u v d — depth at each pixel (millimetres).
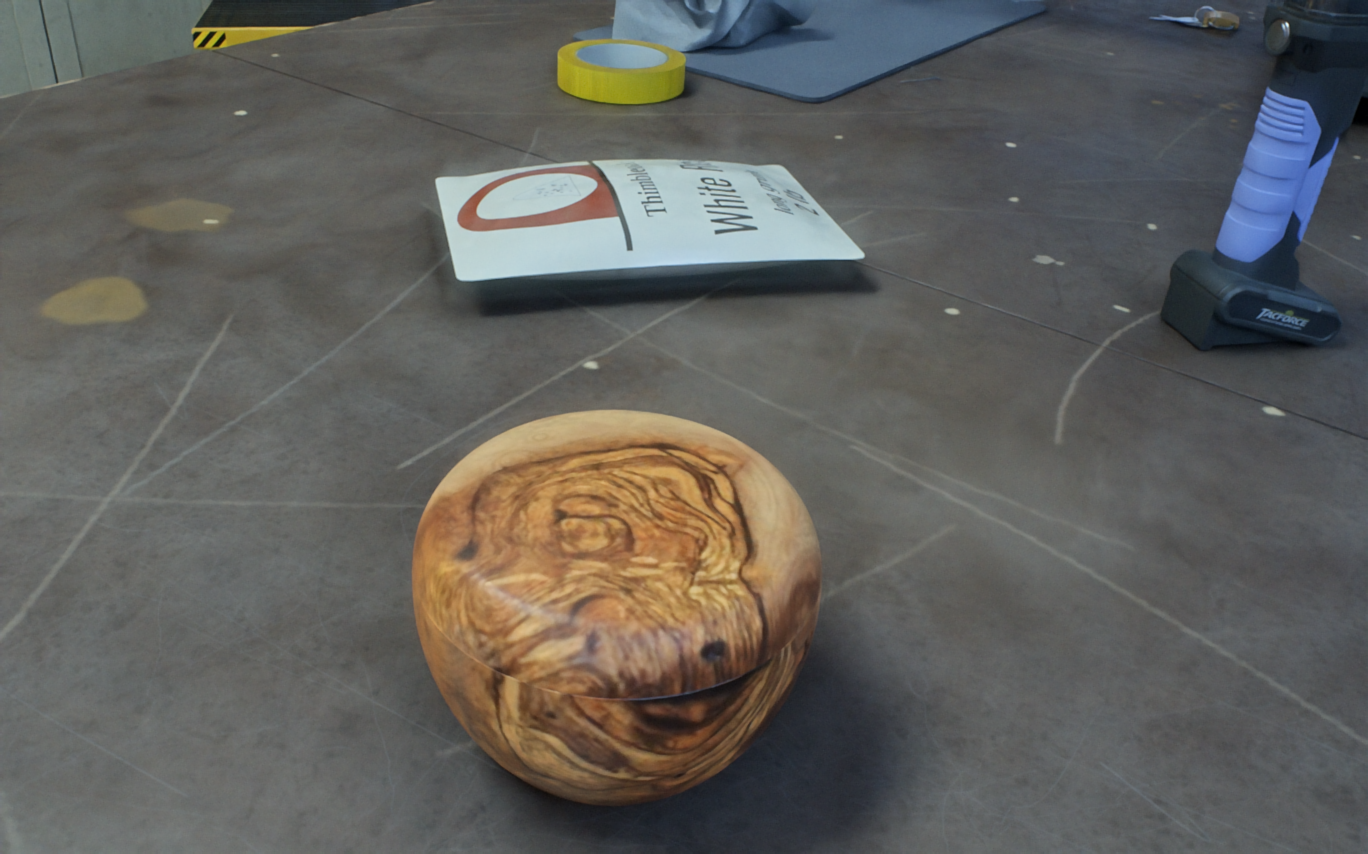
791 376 568
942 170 835
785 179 729
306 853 323
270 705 369
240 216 696
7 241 650
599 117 891
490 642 289
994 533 469
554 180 662
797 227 645
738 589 296
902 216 754
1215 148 925
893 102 972
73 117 834
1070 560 456
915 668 400
